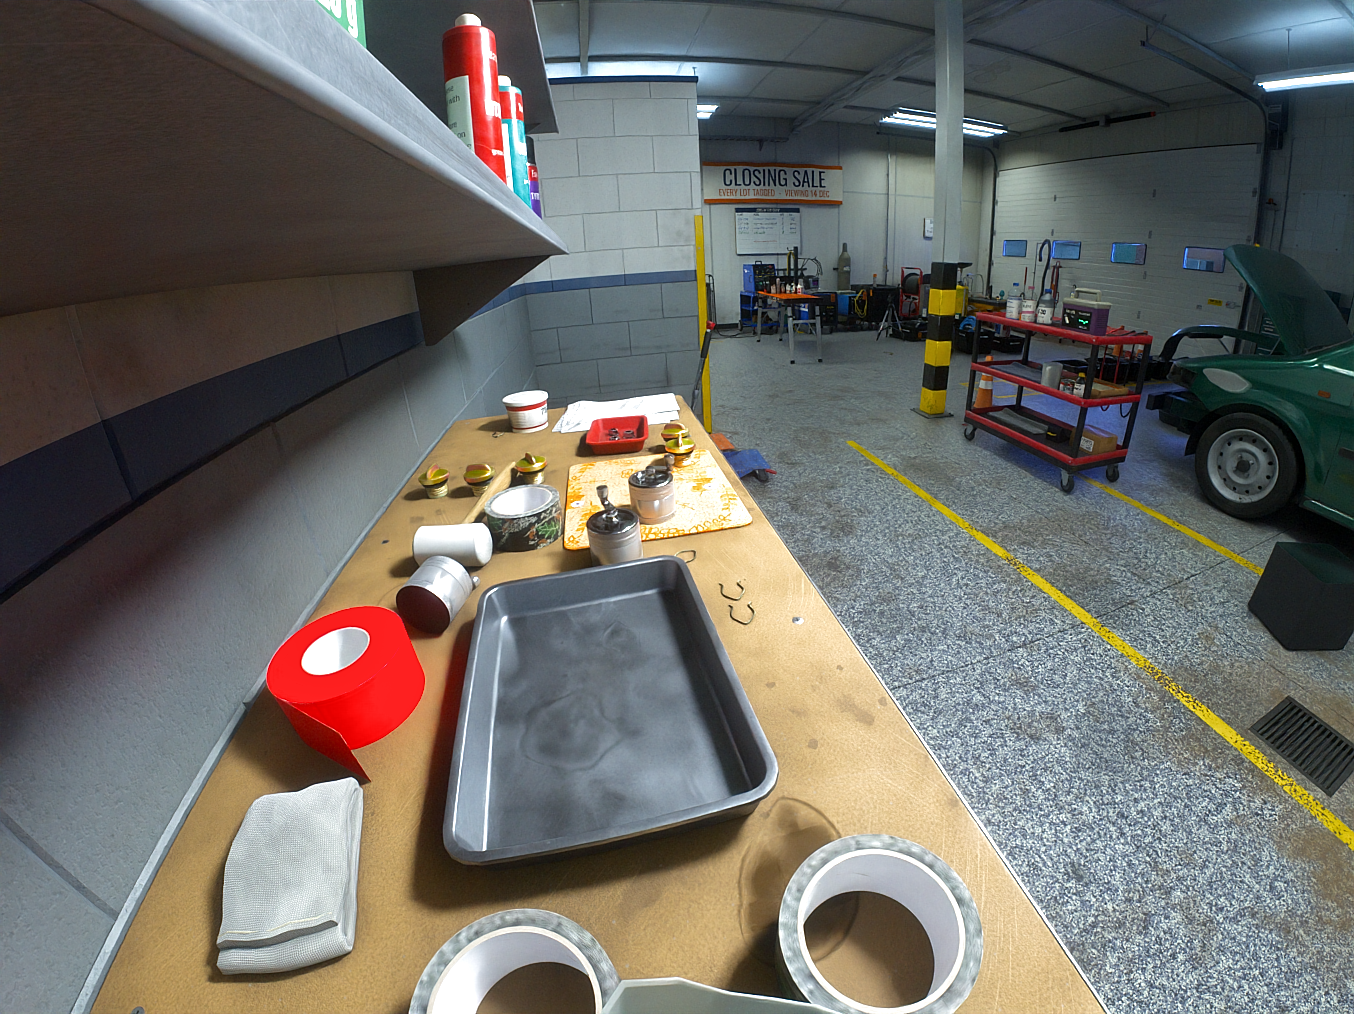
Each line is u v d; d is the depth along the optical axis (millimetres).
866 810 302
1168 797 944
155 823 237
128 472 285
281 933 188
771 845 285
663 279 2997
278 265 335
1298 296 1985
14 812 140
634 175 2729
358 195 152
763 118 7714
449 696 406
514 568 598
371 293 784
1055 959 193
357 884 245
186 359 356
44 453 210
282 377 515
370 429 752
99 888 174
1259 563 1738
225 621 373
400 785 319
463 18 391
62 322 225
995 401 4221
